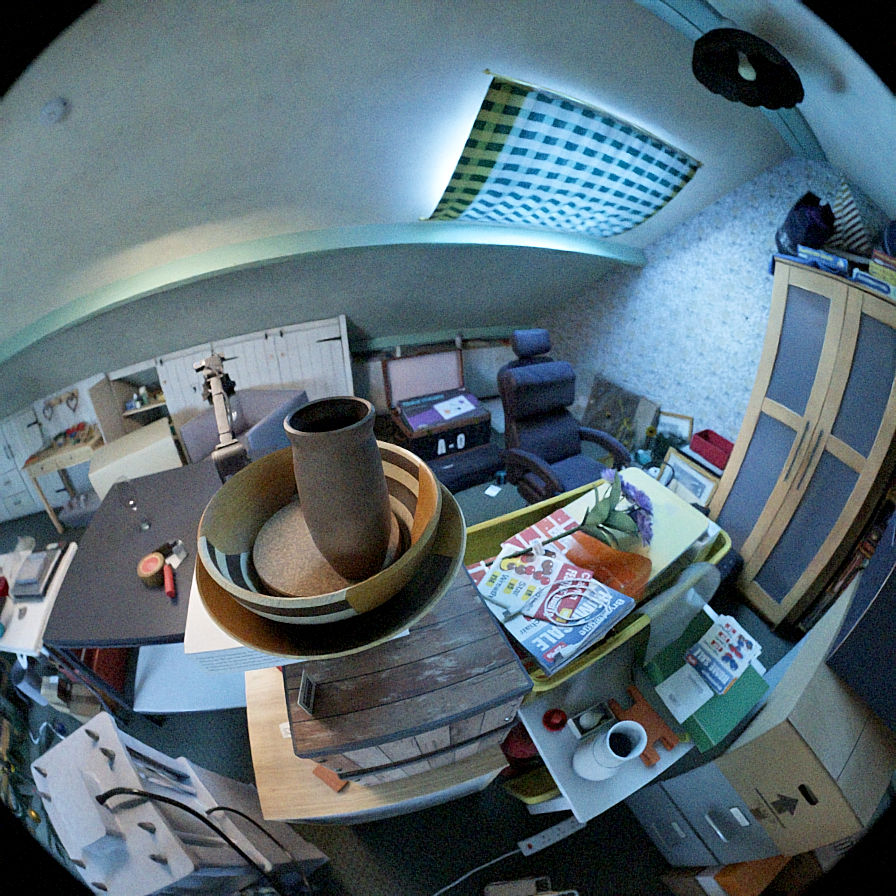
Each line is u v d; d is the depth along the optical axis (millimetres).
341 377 2841
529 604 634
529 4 396
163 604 750
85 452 1716
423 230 1649
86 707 697
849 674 249
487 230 1767
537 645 536
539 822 738
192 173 804
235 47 369
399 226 1611
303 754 300
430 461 2603
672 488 1951
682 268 1918
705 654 614
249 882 253
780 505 1213
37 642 470
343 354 2761
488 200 1388
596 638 512
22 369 1147
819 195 748
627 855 519
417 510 488
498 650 448
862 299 599
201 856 199
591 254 2014
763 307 1430
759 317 1480
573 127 952
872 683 178
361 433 303
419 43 560
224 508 425
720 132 835
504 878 534
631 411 2665
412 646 456
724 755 388
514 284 2693
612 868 484
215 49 340
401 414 2789
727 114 696
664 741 490
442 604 523
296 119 772
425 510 469
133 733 782
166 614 723
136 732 795
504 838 693
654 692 614
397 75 688
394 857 621
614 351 2811
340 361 2774
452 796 809
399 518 513
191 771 512
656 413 2441
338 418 360
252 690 662
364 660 433
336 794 466
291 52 477
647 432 2448
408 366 2933
